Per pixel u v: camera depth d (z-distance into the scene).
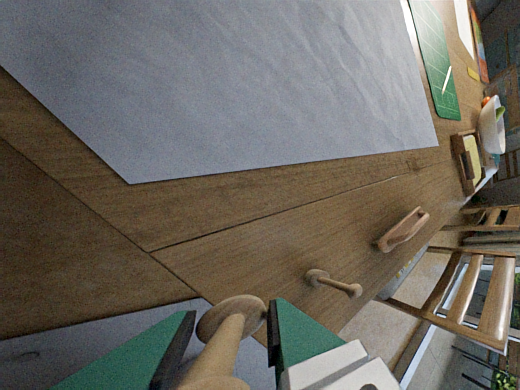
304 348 0.058
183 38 0.123
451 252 0.820
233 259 0.140
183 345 0.052
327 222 0.204
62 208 0.383
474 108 0.748
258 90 0.156
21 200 0.353
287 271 0.169
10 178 0.346
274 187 0.163
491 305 0.516
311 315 0.185
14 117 0.082
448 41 0.534
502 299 0.523
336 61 0.220
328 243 0.204
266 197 0.158
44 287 0.367
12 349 0.338
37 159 0.086
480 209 1.212
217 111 0.135
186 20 0.125
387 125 0.293
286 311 0.072
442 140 0.471
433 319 0.515
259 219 0.154
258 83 0.156
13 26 0.083
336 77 0.219
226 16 0.141
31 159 0.085
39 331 0.361
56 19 0.090
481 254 0.725
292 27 0.181
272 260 0.160
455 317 0.511
